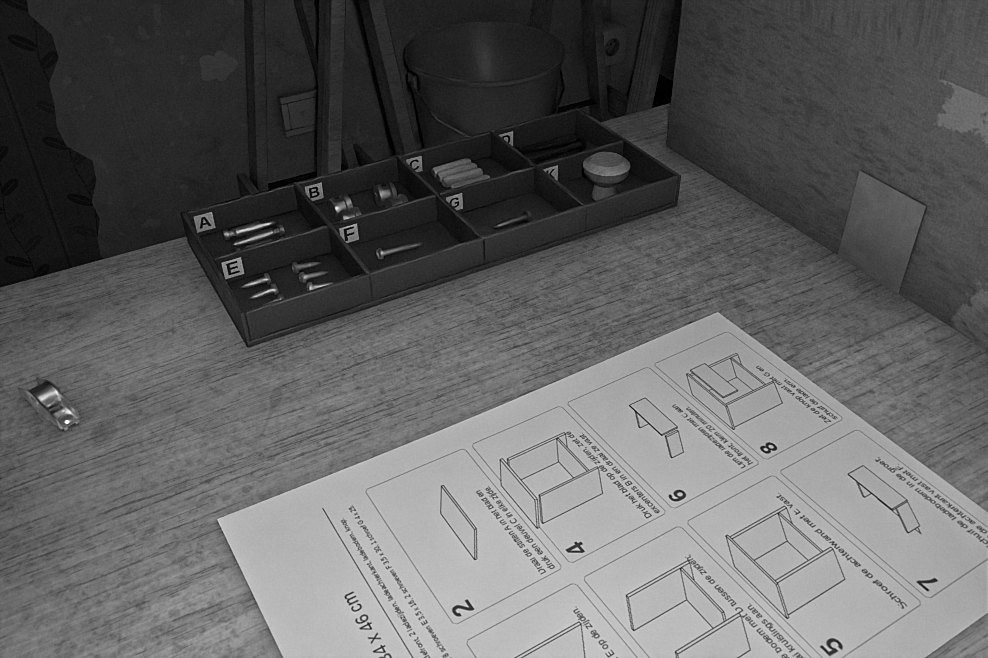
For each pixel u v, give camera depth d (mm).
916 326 525
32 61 1503
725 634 369
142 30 1562
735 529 411
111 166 1659
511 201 633
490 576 392
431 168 663
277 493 432
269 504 420
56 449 456
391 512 420
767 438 455
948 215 504
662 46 1543
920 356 504
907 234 530
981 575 390
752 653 362
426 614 378
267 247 559
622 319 534
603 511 420
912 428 461
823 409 471
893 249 542
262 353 513
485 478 437
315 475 441
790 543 404
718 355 505
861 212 555
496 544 406
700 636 368
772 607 378
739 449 449
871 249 557
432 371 499
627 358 504
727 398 478
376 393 486
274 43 1687
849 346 512
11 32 1465
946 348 509
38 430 467
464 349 514
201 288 563
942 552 399
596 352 510
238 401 482
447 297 553
